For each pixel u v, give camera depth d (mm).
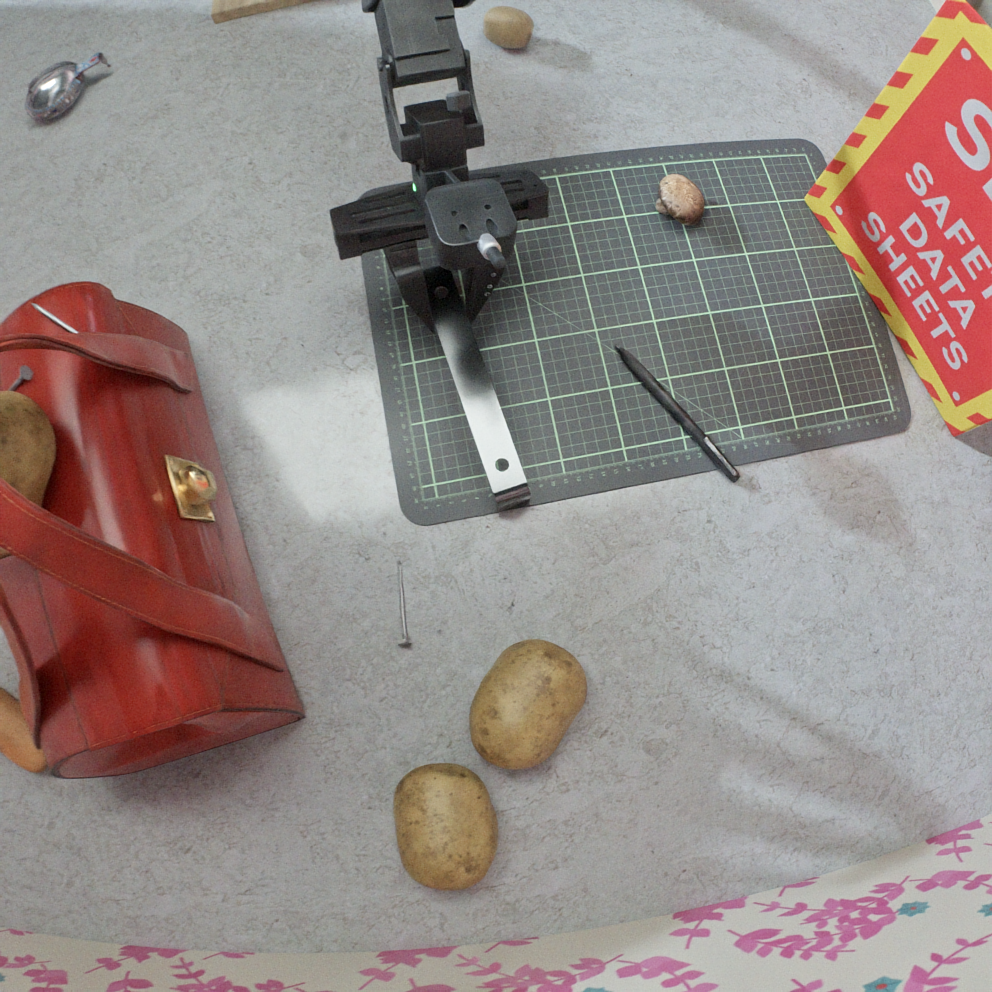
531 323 634
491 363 629
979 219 460
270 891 560
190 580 445
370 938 555
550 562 606
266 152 666
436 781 530
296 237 650
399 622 598
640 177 658
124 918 551
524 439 619
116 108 680
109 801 570
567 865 567
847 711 586
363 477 616
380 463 618
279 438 621
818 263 647
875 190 554
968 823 566
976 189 446
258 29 694
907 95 456
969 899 420
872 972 370
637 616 599
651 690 590
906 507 614
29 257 651
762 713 586
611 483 613
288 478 616
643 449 618
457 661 593
